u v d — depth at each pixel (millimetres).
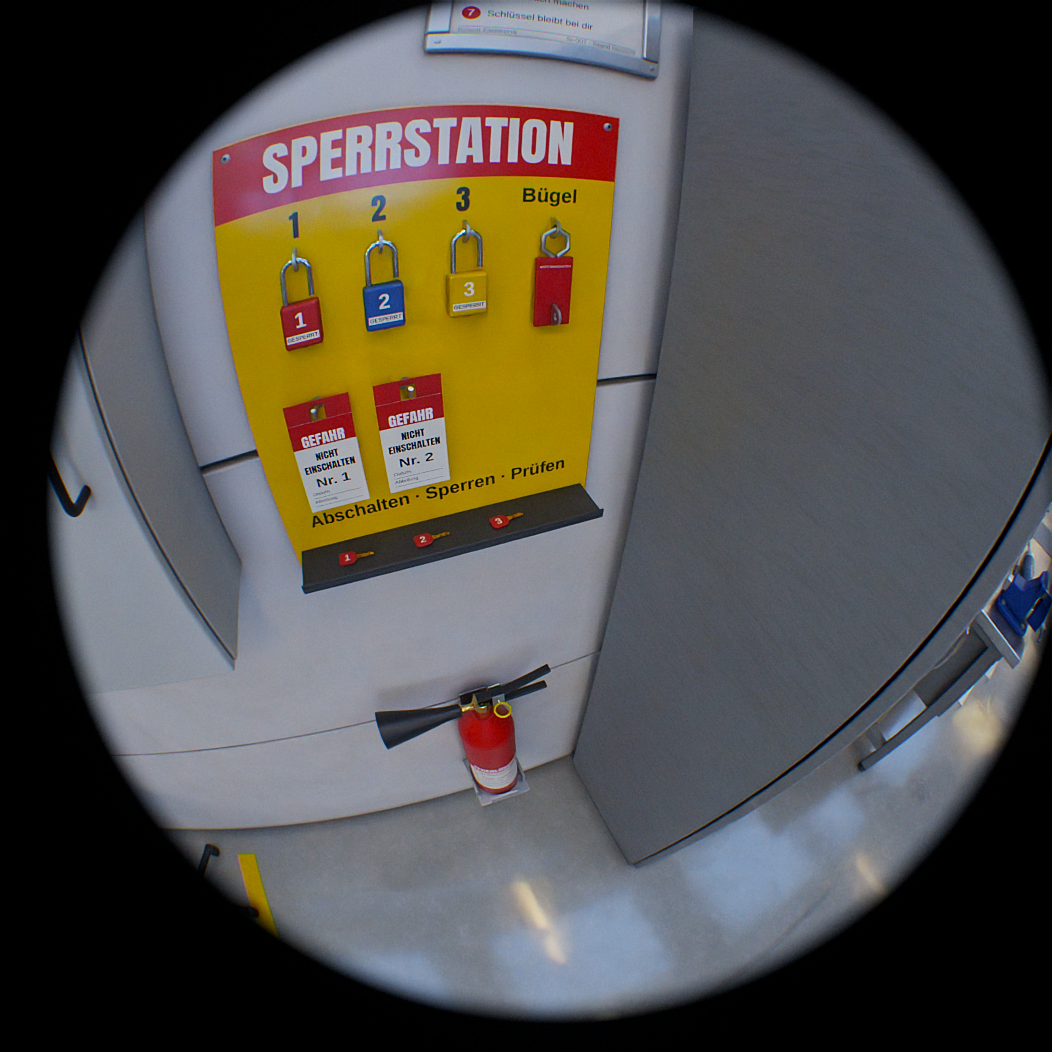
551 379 521
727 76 268
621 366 560
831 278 284
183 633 312
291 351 371
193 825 873
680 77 328
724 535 501
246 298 316
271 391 383
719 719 569
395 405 441
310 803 984
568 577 776
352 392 427
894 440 274
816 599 383
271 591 532
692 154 364
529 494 614
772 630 449
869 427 295
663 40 288
